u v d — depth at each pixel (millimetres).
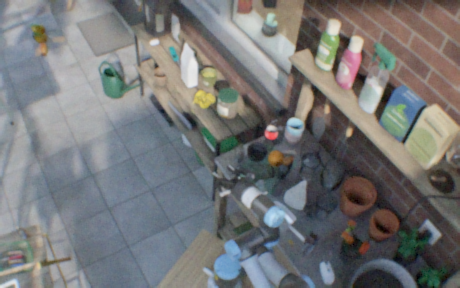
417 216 1515
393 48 1319
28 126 3000
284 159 1660
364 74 1491
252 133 2489
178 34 2632
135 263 2388
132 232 2515
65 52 3564
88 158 2847
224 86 2438
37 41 3576
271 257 1398
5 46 3601
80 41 3670
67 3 4078
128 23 3871
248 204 1287
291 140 1867
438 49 1160
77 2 4092
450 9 1065
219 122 2257
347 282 1491
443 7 1083
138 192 2700
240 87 2393
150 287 2305
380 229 1631
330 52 1456
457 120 1196
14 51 3557
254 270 1234
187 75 2351
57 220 2527
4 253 1881
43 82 3308
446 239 1413
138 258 2410
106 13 3964
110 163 2832
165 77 2824
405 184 1515
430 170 1261
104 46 3615
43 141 2918
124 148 2921
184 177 2796
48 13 3955
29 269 1844
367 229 1638
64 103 3167
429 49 1190
